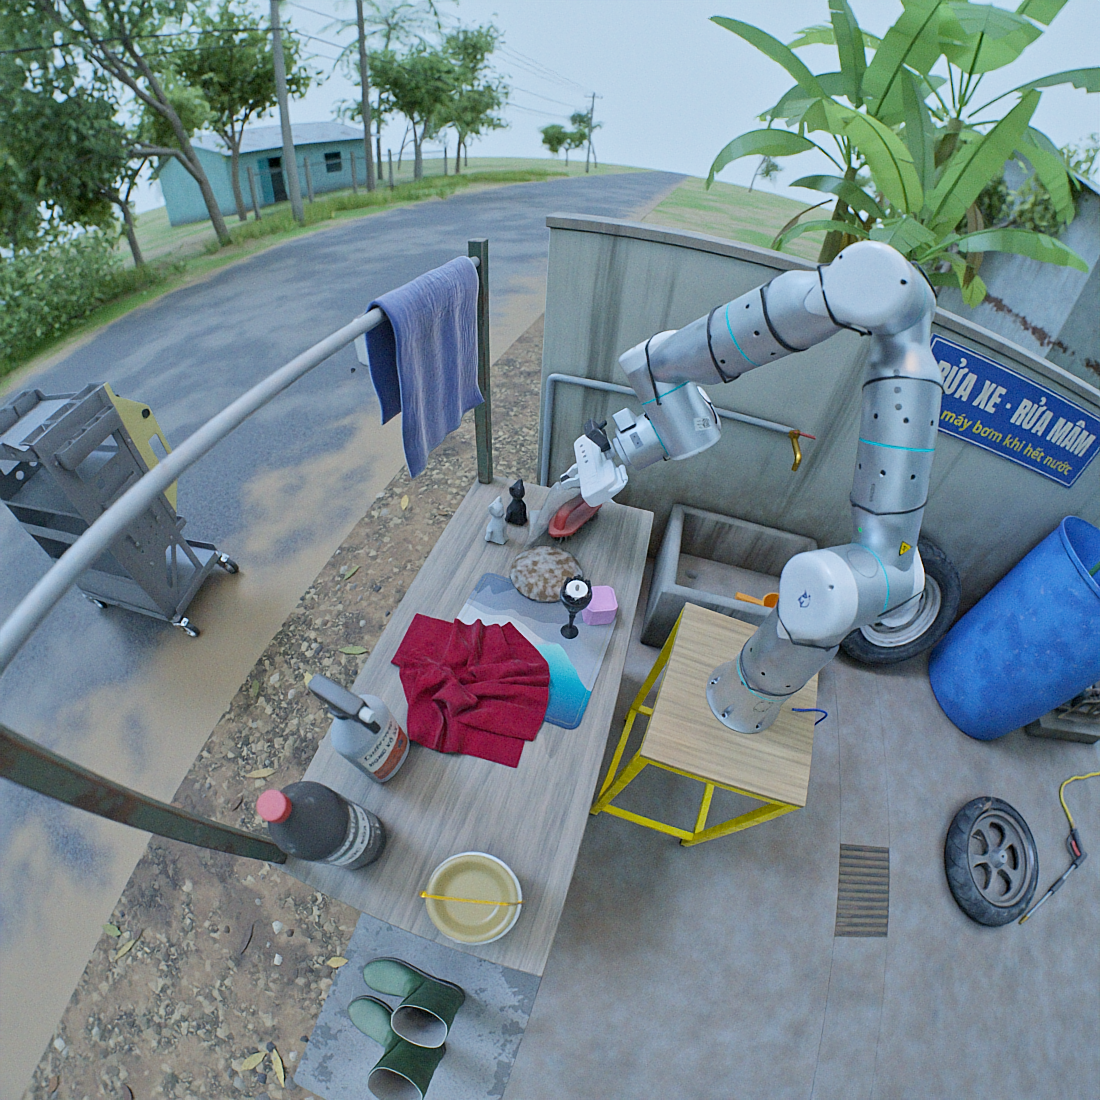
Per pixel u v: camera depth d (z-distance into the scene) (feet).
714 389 4.511
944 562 4.424
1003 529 4.322
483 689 2.390
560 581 2.933
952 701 4.735
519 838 1.936
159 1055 1.873
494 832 1.949
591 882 3.703
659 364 2.188
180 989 2.392
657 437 2.696
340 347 1.498
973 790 4.085
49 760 0.645
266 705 4.683
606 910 3.515
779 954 3.121
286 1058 2.207
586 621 2.794
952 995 2.451
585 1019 2.784
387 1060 1.893
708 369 2.012
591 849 3.930
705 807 3.865
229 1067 2.004
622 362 2.359
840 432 4.358
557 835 1.956
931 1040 2.175
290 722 4.586
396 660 2.525
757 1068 2.338
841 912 3.347
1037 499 3.855
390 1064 1.837
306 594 5.822
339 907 3.332
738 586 5.831
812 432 4.478
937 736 4.663
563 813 2.033
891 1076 2.020
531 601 2.904
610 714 2.415
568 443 5.582
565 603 2.419
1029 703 3.710
